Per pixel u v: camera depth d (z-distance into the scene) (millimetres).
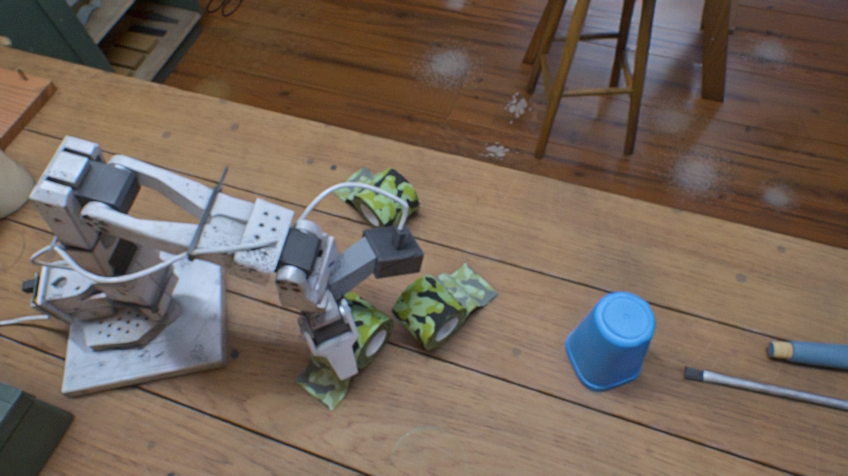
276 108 1991
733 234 632
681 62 1975
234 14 2250
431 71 2030
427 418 556
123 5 1820
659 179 1746
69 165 391
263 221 425
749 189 1709
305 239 439
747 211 1673
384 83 2016
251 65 2103
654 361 569
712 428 535
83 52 1680
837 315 580
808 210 1661
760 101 1869
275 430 560
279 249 422
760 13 2066
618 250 632
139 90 802
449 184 690
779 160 1752
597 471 523
